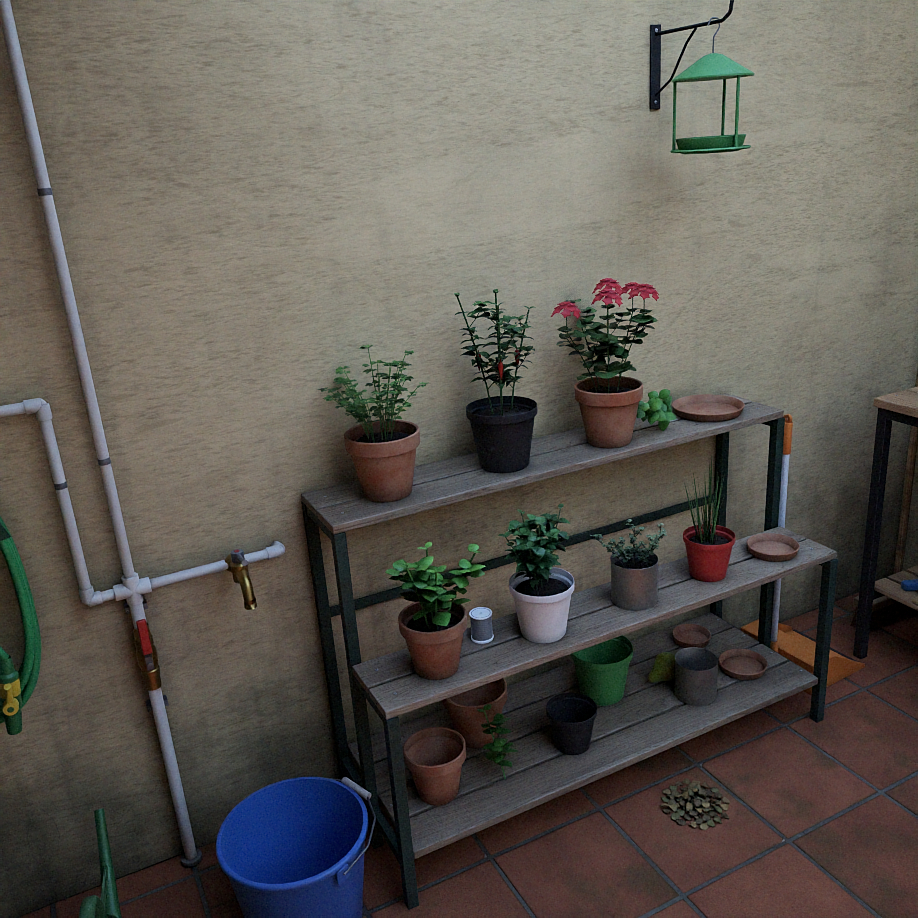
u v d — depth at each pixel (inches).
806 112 89.84
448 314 77.94
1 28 57.48
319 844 75.08
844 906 70.80
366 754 76.53
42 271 62.52
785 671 91.87
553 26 74.79
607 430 80.23
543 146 77.52
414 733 78.57
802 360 99.67
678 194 85.51
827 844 76.90
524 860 77.53
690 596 79.77
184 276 66.96
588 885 74.51
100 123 61.57
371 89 69.37
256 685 79.69
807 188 92.78
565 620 74.13
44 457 66.07
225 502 73.49
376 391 72.23
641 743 82.75
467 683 69.57
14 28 56.54
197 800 80.27
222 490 73.08
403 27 69.14
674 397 92.58
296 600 79.10
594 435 81.17
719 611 103.55
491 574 88.22
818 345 100.15
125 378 67.11
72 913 75.47
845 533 111.94
